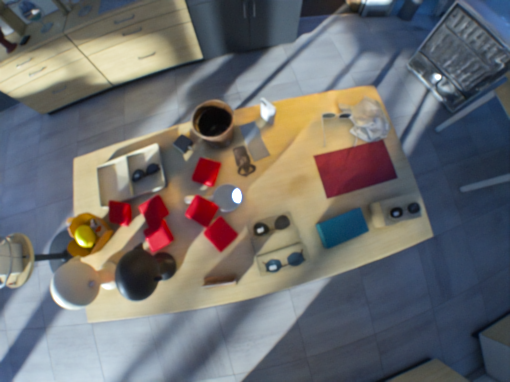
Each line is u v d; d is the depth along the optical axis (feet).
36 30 4.205
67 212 5.791
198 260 2.677
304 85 6.676
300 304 5.164
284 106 3.178
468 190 5.459
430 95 6.626
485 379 4.035
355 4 7.331
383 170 2.922
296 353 4.845
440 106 6.519
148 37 5.224
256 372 4.733
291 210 2.815
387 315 5.005
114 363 4.738
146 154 3.022
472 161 6.011
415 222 2.737
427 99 6.582
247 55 7.015
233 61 6.957
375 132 2.993
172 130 3.115
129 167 2.967
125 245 2.722
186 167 2.973
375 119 2.957
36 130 6.561
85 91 6.187
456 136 6.235
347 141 3.035
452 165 5.985
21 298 5.106
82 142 6.360
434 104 6.535
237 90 6.656
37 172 6.140
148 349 4.867
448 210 5.642
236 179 2.923
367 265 5.355
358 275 5.300
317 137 3.052
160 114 6.510
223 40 6.121
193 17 5.067
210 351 4.880
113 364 4.729
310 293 5.226
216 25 5.520
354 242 2.699
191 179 2.932
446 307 4.962
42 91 5.432
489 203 5.653
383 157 2.969
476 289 5.031
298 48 7.079
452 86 5.808
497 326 4.301
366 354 4.768
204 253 2.698
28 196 5.933
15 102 6.967
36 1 3.931
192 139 3.072
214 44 6.183
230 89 6.670
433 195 5.765
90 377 4.604
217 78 6.789
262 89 6.650
